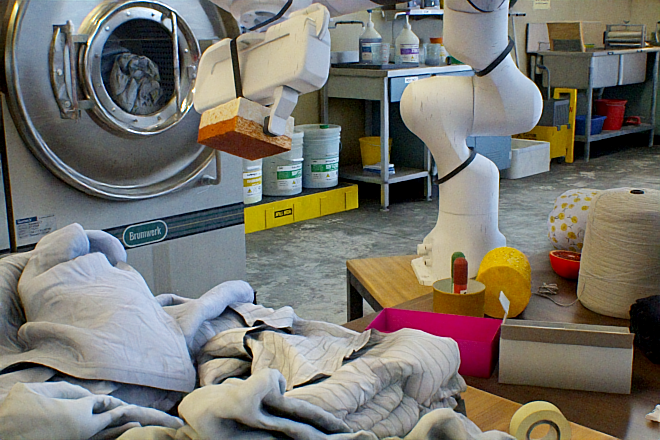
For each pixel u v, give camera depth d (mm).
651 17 8377
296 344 892
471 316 1249
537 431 892
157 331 842
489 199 1569
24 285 868
